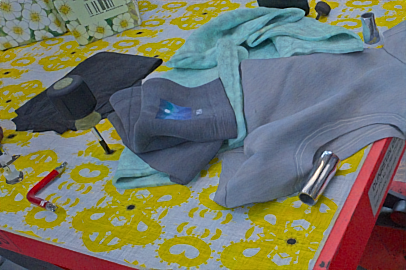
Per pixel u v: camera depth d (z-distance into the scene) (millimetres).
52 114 654
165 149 532
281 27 670
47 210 513
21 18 865
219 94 564
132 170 517
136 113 560
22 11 858
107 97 664
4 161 591
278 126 478
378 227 1100
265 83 553
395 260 1024
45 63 812
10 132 656
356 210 438
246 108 536
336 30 655
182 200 485
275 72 560
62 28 893
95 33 833
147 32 827
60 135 625
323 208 441
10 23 868
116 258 441
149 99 527
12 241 532
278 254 410
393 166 524
